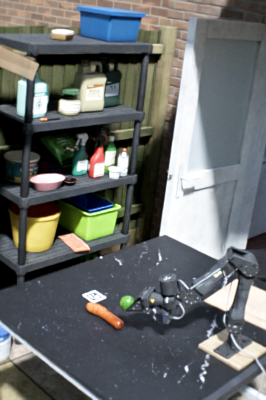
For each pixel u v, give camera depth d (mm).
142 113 3636
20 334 2260
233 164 4102
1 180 3427
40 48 2935
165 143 4781
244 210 4513
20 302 2457
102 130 3747
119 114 3503
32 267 3408
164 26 4432
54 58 3835
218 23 3466
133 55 4345
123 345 2255
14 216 3433
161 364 2166
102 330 2337
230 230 4346
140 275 2817
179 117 3554
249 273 2135
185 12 4385
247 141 4108
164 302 2207
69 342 2231
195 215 3989
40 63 3778
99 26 3373
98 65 3446
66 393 3177
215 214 4158
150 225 5049
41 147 3959
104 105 3605
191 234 4032
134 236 5065
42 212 3715
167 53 4482
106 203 3902
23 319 2339
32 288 2580
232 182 4174
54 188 3368
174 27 4445
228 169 4057
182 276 2855
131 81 4424
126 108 3682
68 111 3301
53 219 3492
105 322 2395
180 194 3767
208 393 2029
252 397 3014
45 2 5583
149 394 1992
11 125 3145
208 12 4233
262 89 4137
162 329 2394
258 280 2901
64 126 3227
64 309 2450
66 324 2346
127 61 4328
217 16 4185
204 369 2163
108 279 2743
